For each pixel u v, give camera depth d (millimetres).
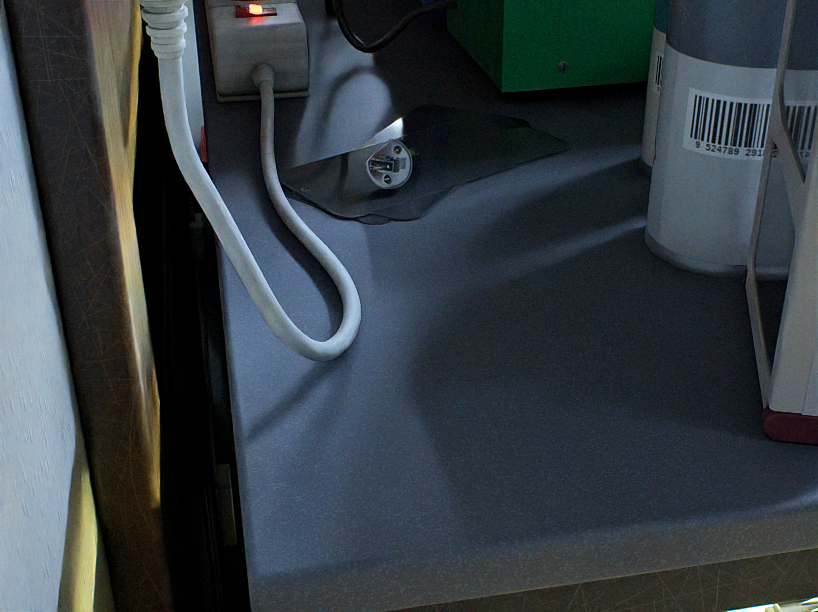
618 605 348
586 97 656
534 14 610
